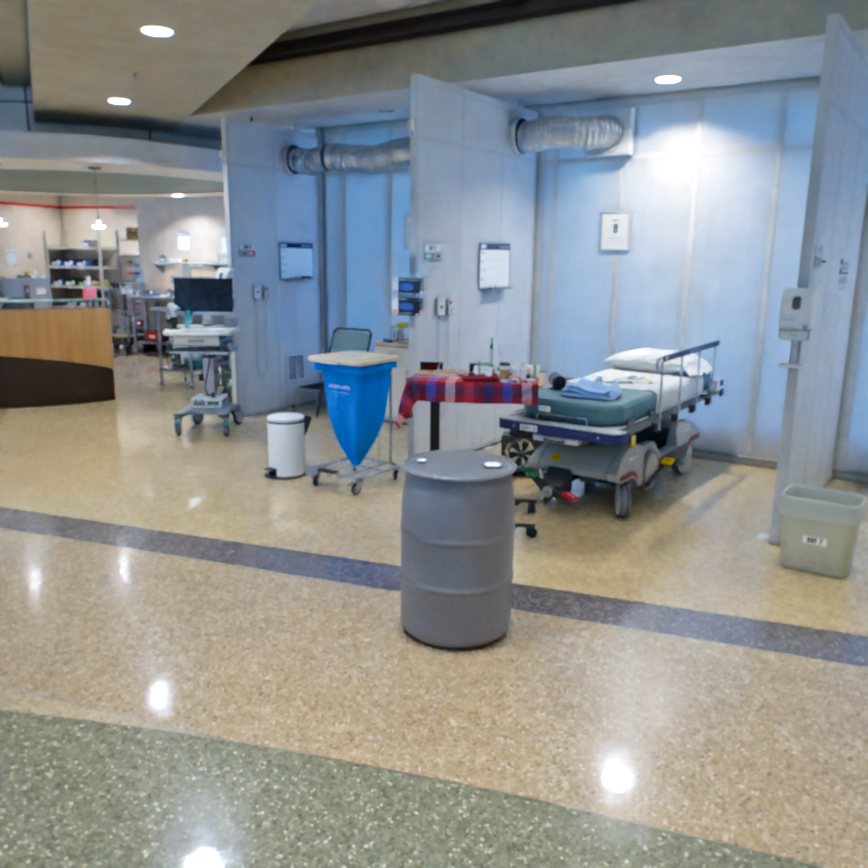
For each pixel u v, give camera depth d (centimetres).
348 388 530.5
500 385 439.8
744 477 590.3
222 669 309.4
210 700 288.0
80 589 380.6
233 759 254.8
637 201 640.7
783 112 571.1
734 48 483.3
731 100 589.2
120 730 269.5
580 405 467.4
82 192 1160.8
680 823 228.9
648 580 399.9
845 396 579.2
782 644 335.7
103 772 247.8
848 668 316.9
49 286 1424.0
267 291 779.9
